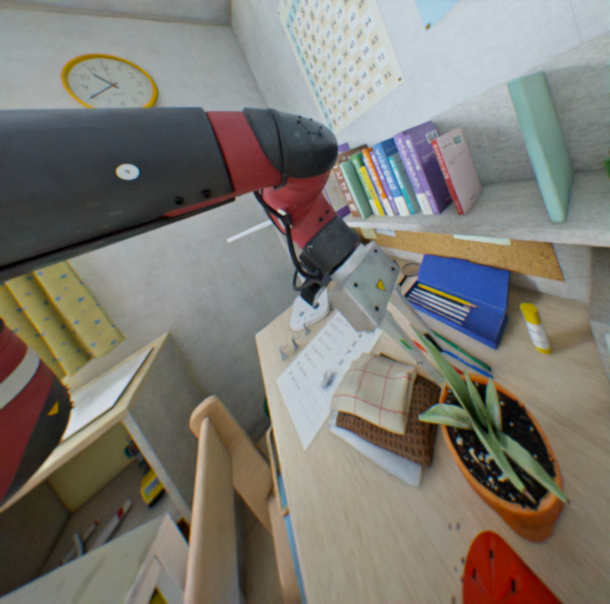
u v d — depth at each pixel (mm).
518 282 432
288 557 393
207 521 298
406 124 518
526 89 201
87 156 90
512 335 353
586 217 205
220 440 444
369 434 289
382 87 530
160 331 840
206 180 119
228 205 1053
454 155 333
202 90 1069
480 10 325
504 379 303
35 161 81
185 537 710
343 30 557
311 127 180
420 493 238
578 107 273
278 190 201
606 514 185
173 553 338
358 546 222
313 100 819
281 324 664
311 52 706
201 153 116
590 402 249
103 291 771
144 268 843
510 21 304
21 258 86
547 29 280
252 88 1224
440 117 424
